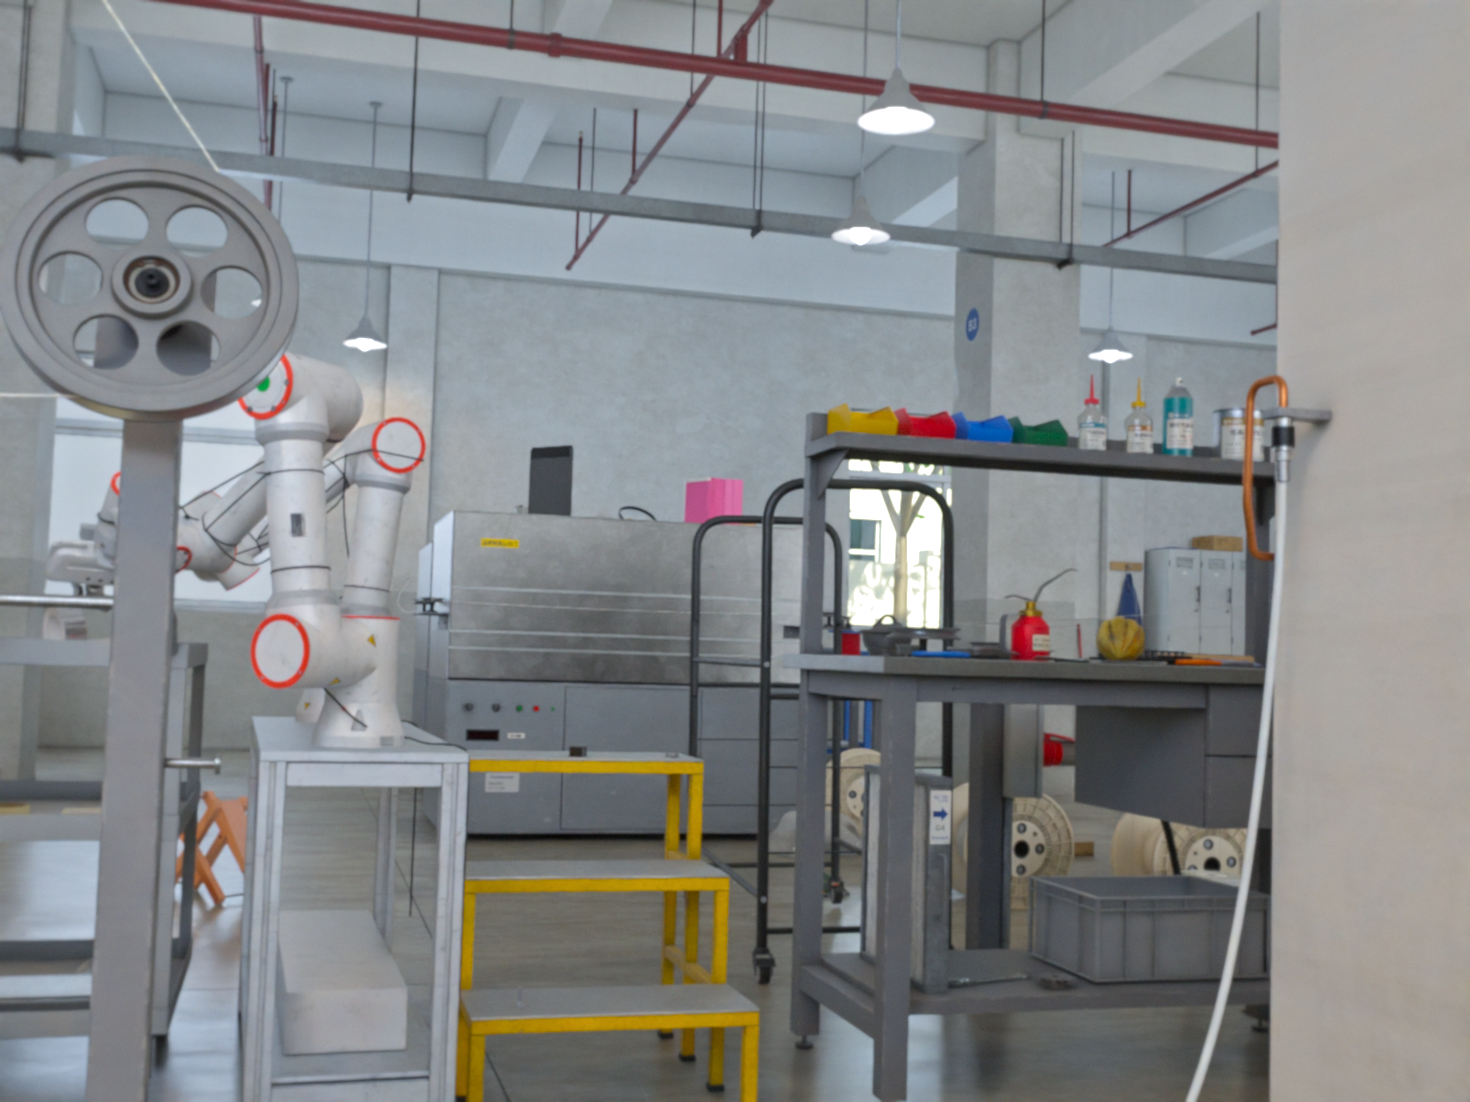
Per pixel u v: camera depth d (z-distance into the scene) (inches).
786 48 381.98
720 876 117.70
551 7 355.79
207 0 264.12
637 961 164.76
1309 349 68.39
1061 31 370.73
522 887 113.76
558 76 366.55
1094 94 362.12
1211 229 523.61
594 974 157.50
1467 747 58.12
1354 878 63.89
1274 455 66.55
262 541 128.31
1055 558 387.47
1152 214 536.12
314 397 99.53
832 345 510.34
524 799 262.13
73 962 130.37
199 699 134.67
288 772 95.79
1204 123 314.23
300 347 465.75
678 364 496.26
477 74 361.51
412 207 469.61
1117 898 123.25
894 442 127.03
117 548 56.86
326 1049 101.31
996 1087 120.33
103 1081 55.79
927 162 447.90
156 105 451.71
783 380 505.26
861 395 512.10
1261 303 545.69
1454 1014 58.12
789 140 473.03
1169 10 323.94
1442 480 60.05
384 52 356.13
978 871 155.96
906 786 112.79
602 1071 121.40
